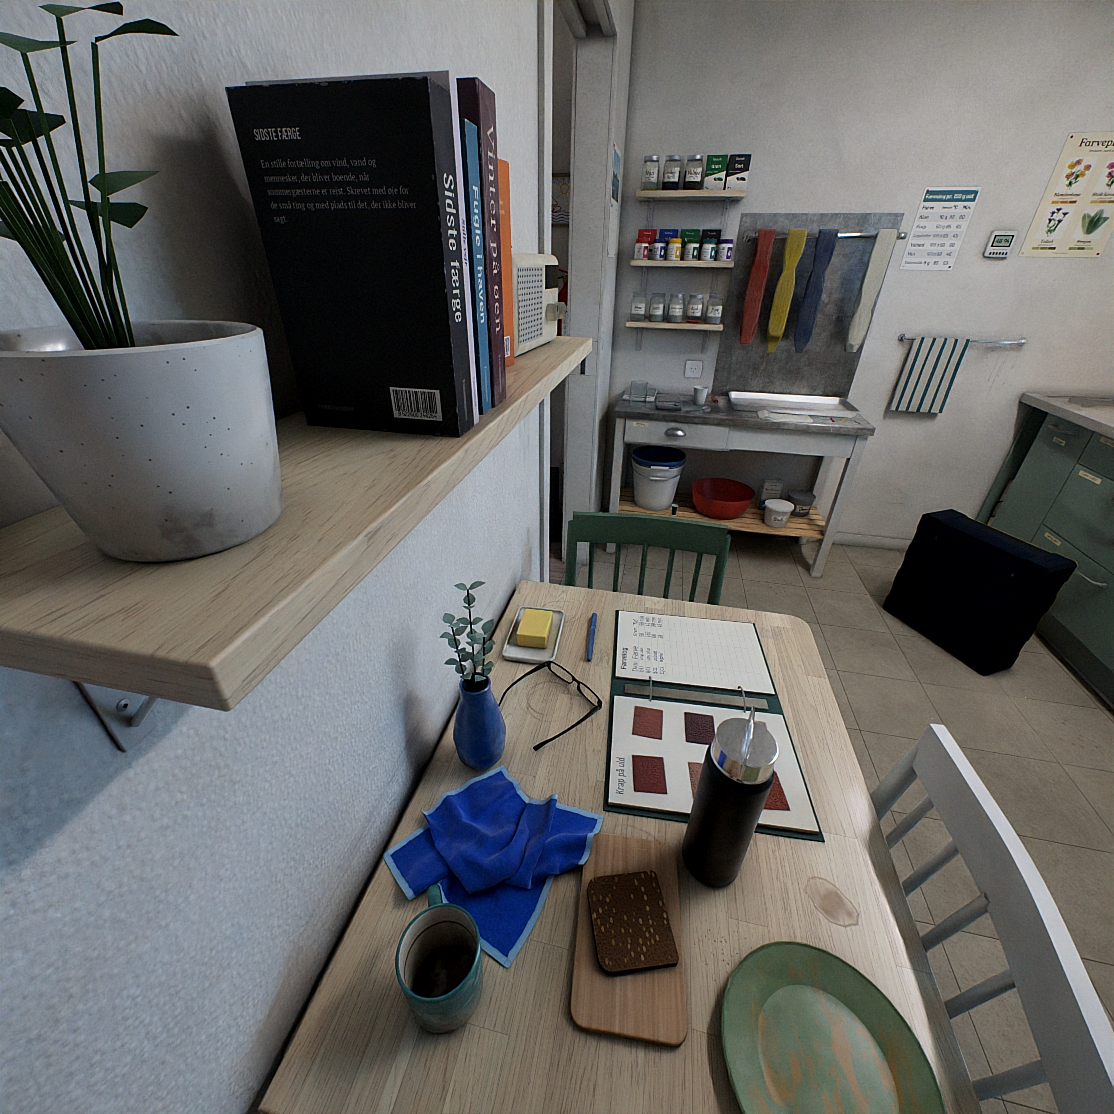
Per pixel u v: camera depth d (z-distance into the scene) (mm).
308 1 378
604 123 1737
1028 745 1698
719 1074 475
